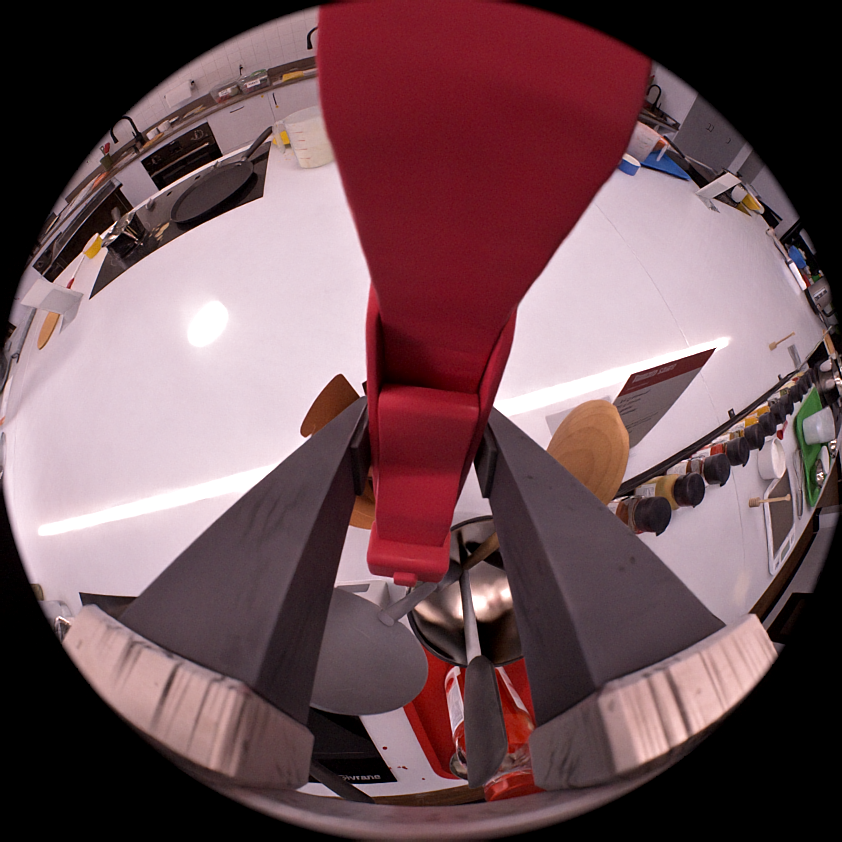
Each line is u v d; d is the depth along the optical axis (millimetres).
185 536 348
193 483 369
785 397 302
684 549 352
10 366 430
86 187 937
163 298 456
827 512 979
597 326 445
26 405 389
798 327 522
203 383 409
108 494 353
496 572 342
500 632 233
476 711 120
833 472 1291
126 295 466
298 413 399
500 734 88
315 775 187
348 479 69
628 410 260
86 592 291
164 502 359
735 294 507
